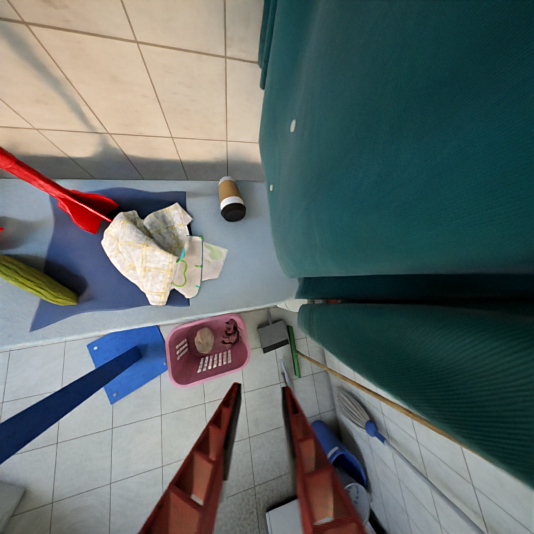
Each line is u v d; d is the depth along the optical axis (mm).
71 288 298
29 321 278
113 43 233
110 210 336
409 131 60
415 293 81
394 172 63
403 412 551
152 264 303
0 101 279
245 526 943
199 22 225
